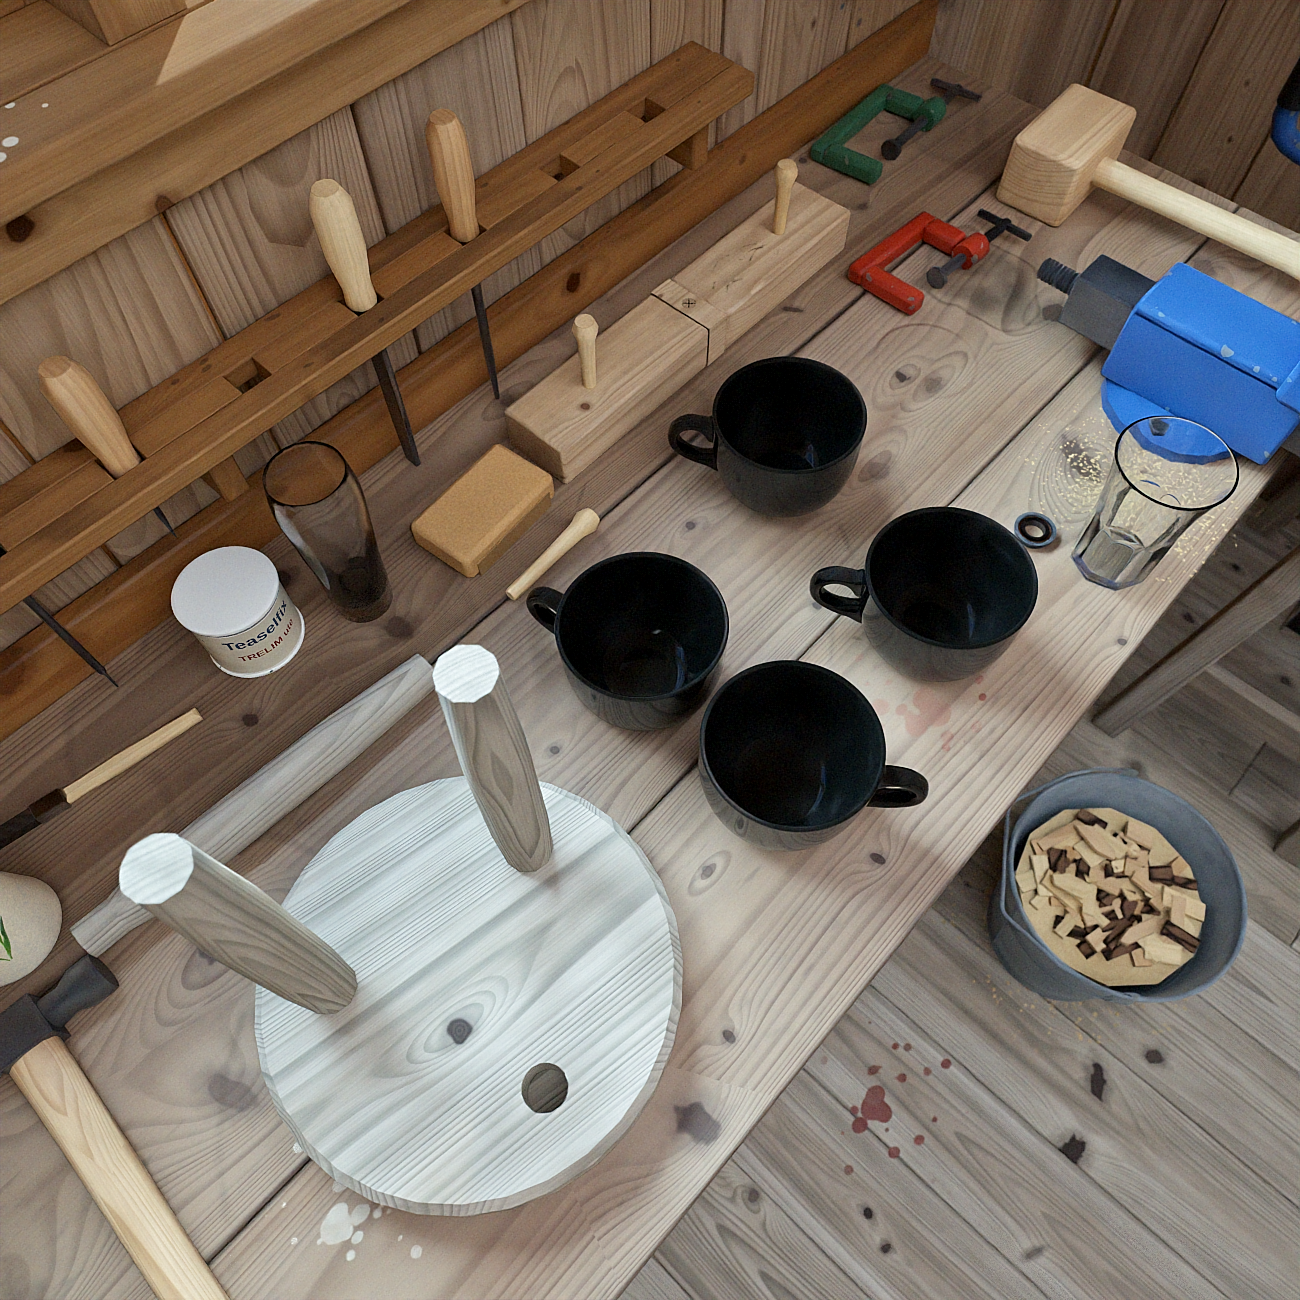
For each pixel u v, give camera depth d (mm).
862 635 797
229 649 743
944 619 794
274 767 708
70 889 702
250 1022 659
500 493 829
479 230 771
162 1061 647
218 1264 593
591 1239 598
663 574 743
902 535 760
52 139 506
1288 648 1792
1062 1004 1502
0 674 717
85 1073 644
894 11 1100
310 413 818
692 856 711
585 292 957
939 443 891
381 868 667
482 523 815
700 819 724
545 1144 587
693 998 664
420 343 866
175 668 786
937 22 1188
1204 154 1613
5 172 496
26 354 611
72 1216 606
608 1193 610
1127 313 862
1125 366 880
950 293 981
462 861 669
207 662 788
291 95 621
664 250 1013
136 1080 642
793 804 721
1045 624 801
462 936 645
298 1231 601
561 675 781
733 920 689
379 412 844
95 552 740
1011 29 1339
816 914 691
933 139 1096
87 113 515
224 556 750
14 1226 603
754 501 812
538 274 911
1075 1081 1451
